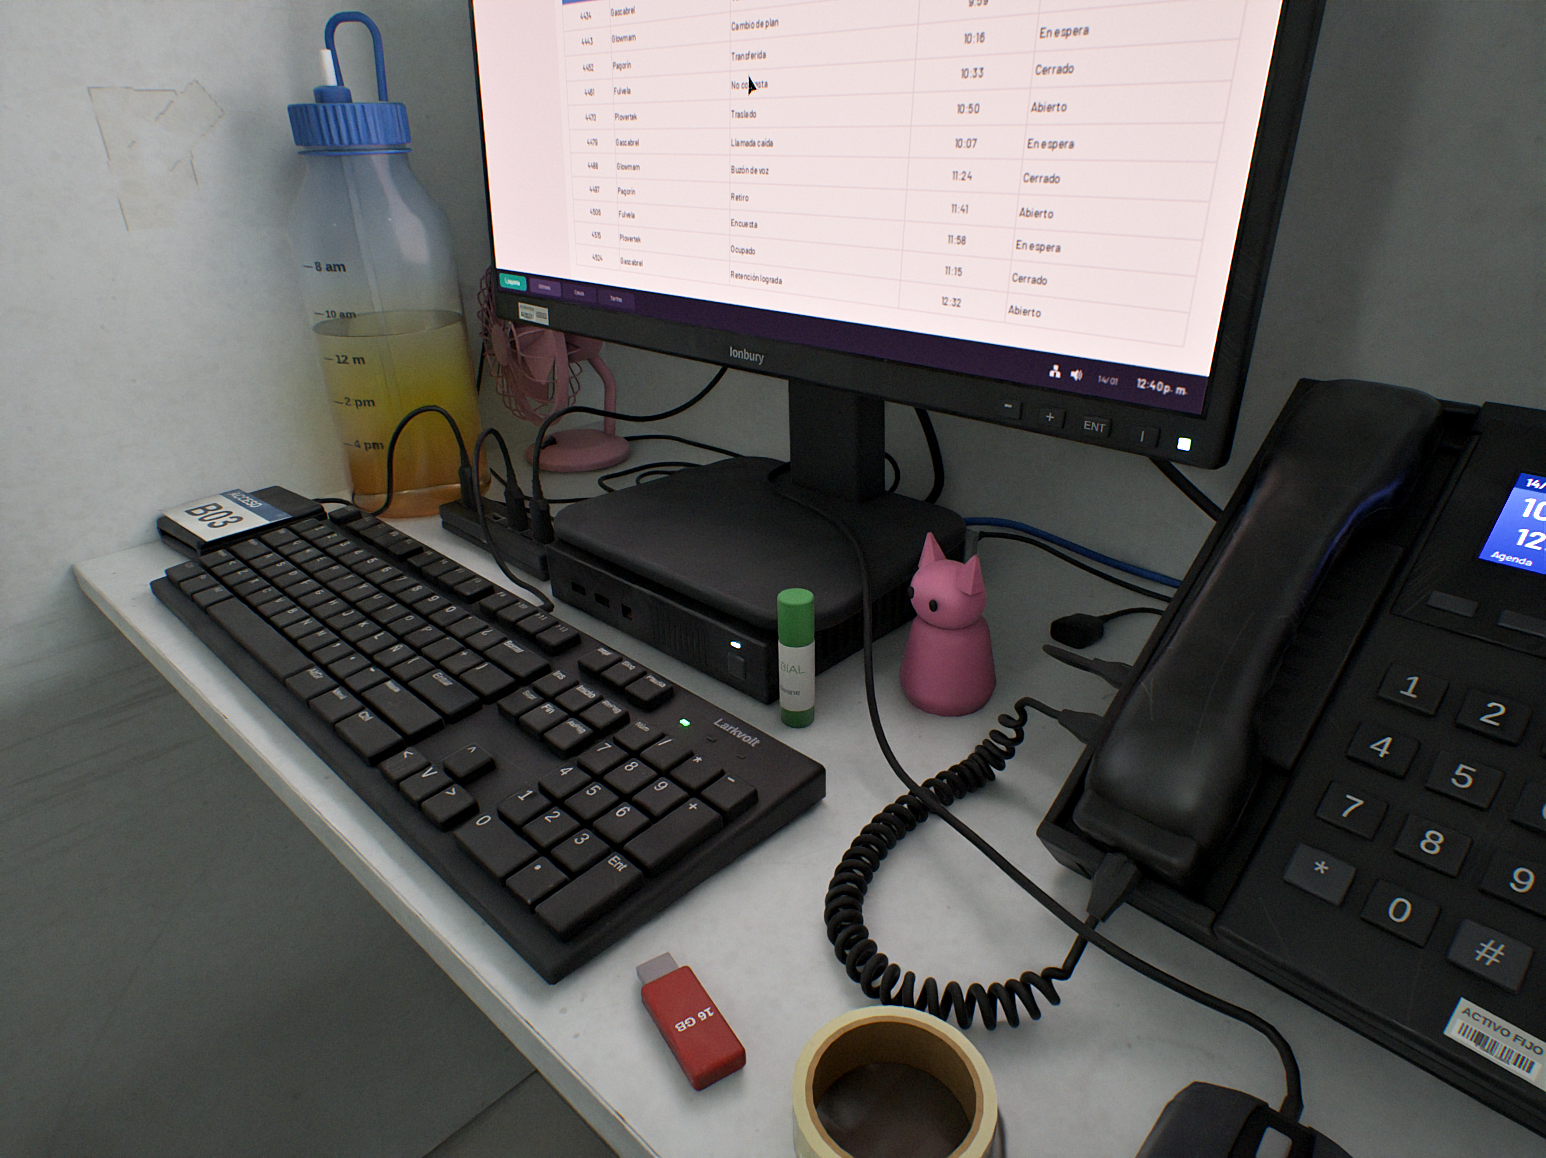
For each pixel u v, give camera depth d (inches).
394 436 25.22
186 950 30.54
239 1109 33.56
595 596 21.35
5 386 23.25
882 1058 11.49
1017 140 14.89
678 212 20.38
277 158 26.09
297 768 17.04
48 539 24.76
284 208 26.56
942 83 15.49
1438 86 16.80
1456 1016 10.22
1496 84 16.27
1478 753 11.40
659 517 22.13
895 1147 10.56
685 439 33.41
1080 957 12.91
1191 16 12.80
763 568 19.53
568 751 16.13
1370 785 11.75
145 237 24.44
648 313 21.91
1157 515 22.99
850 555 20.02
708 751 16.10
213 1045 32.15
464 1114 41.68
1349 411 13.36
